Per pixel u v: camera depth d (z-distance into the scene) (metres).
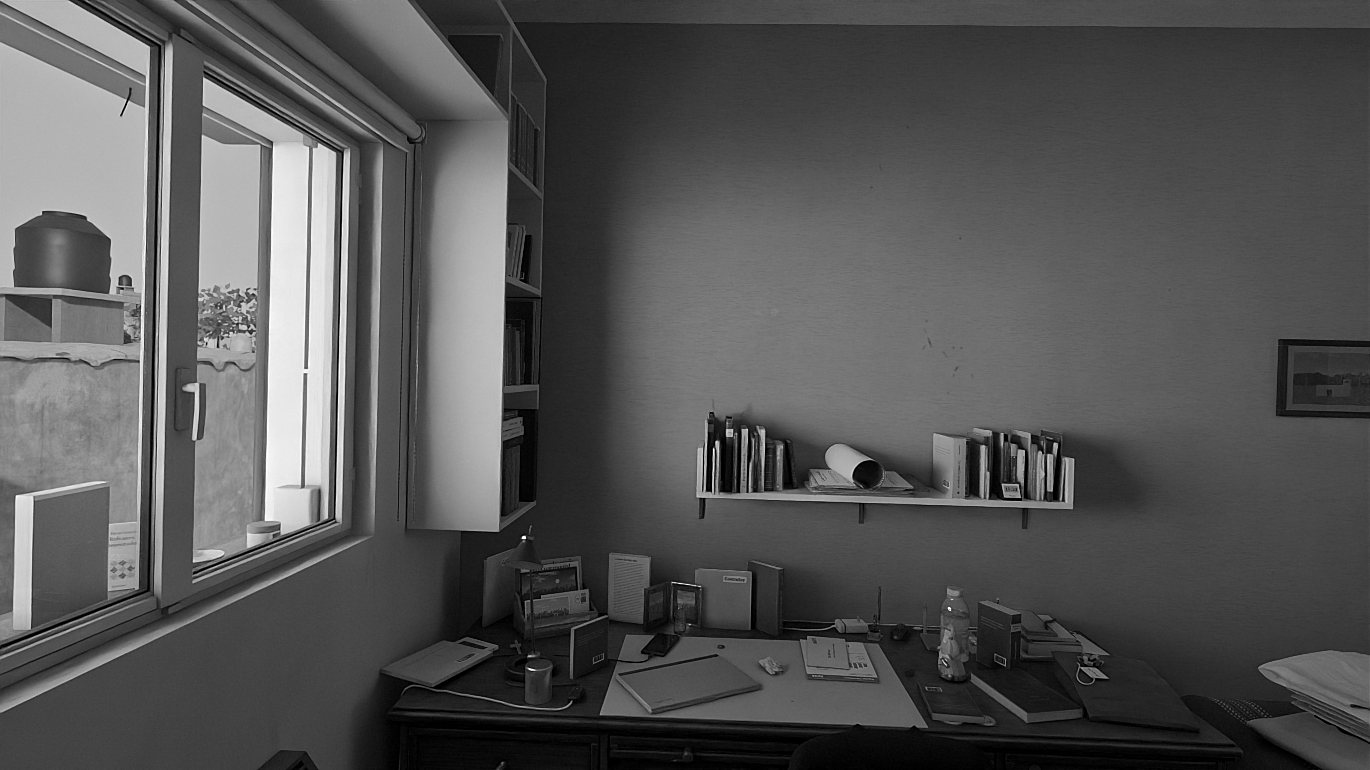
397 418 2.019
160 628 1.208
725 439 2.390
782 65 2.493
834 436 2.492
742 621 2.368
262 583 1.465
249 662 1.399
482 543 2.541
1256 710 2.264
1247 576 2.442
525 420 2.440
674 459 2.514
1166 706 1.804
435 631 2.335
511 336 2.225
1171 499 2.450
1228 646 2.446
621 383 2.520
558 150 2.524
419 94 1.885
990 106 2.467
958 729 1.736
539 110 2.476
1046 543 2.467
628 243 2.516
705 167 2.505
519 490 2.441
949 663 2.011
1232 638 2.445
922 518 2.482
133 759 1.123
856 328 2.488
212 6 1.203
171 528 1.250
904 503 2.257
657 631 2.336
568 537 2.529
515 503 2.298
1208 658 2.448
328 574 1.678
